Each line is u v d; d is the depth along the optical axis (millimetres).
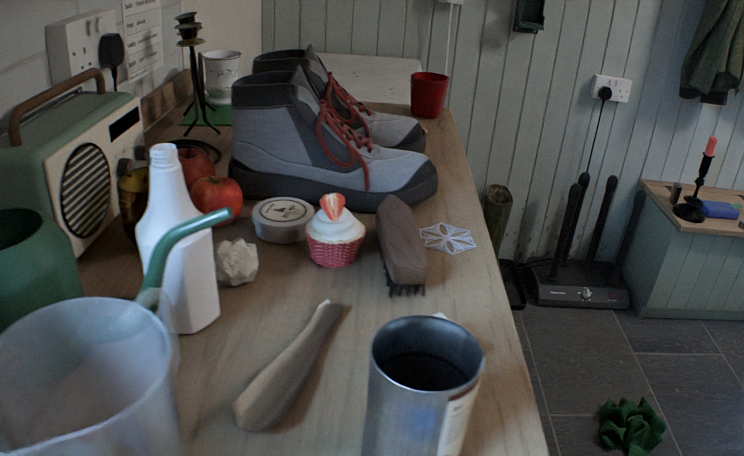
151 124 988
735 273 1916
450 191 822
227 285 573
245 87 675
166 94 1045
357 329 531
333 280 599
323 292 579
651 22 1817
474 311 569
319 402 445
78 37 661
